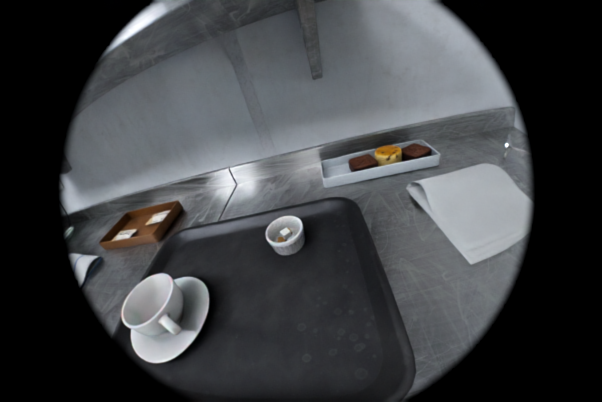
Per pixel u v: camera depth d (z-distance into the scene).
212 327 0.286
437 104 0.522
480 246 0.272
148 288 0.307
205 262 0.404
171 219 0.568
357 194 0.460
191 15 0.258
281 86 0.518
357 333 0.234
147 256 0.474
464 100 0.509
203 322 0.278
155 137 0.603
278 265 0.352
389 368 0.191
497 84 0.471
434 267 0.276
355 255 0.328
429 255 0.293
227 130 0.588
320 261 0.337
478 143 0.492
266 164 0.621
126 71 0.406
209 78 0.509
